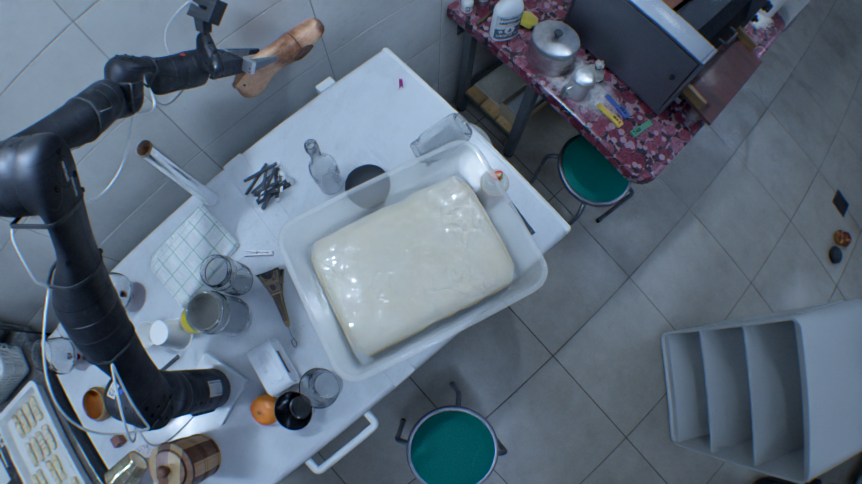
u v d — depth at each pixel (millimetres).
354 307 897
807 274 1869
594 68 1244
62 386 888
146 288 954
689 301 1844
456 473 1263
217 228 976
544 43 1188
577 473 1664
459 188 961
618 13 1077
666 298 1849
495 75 1901
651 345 1797
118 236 1082
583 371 1774
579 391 1753
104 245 1058
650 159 1215
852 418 873
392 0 1164
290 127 1057
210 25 693
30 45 515
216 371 867
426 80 1717
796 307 1825
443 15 1405
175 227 993
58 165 357
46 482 825
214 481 845
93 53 639
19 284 863
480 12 1347
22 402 876
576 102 1260
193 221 982
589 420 1721
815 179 2010
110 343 479
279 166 1030
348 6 1064
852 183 2010
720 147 2045
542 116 2073
